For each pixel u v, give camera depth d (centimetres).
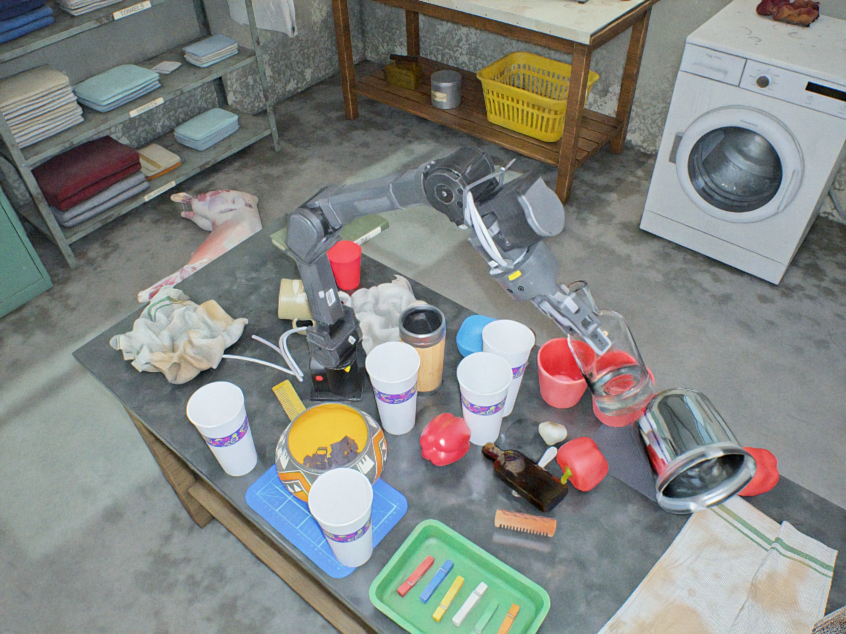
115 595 168.7
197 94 324.9
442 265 262.2
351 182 307.4
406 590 93.8
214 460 112.7
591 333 76.8
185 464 164.0
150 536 180.9
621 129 309.7
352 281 141.7
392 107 361.0
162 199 302.1
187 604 166.9
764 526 100.8
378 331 129.0
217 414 107.7
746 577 95.0
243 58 290.1
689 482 106.3
